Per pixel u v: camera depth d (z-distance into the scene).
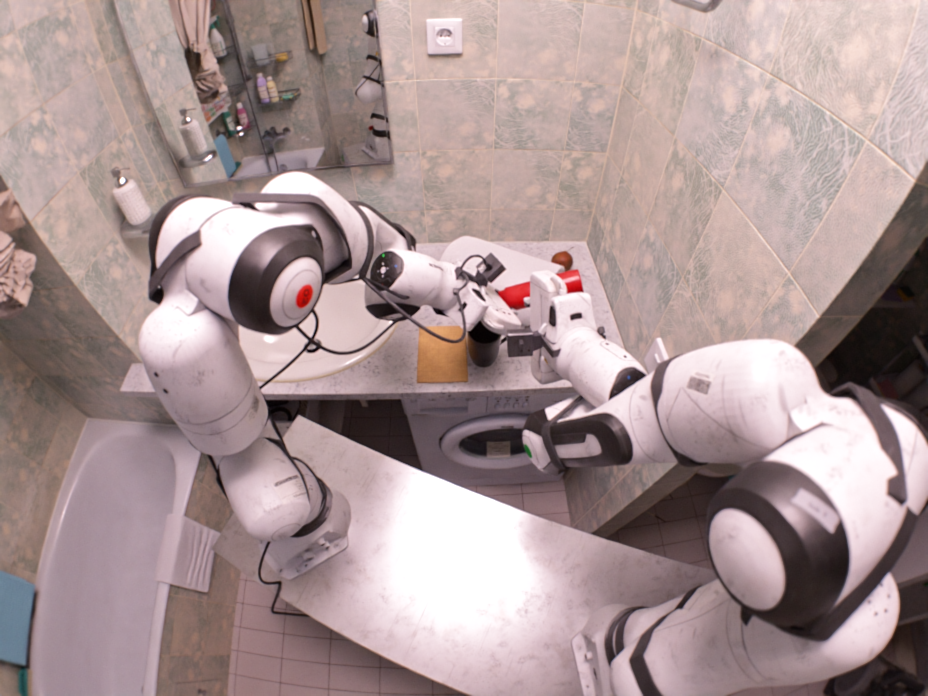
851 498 0.159
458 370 1.000
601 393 0.492
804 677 0.180
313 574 0.723
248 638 1.238
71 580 0.990
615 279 1.096
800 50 0.350
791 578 0.153
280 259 0.320
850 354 1.781
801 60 0.354
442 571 0.738
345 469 0.876
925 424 0.181
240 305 0.318
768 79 0.424
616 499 1.089
